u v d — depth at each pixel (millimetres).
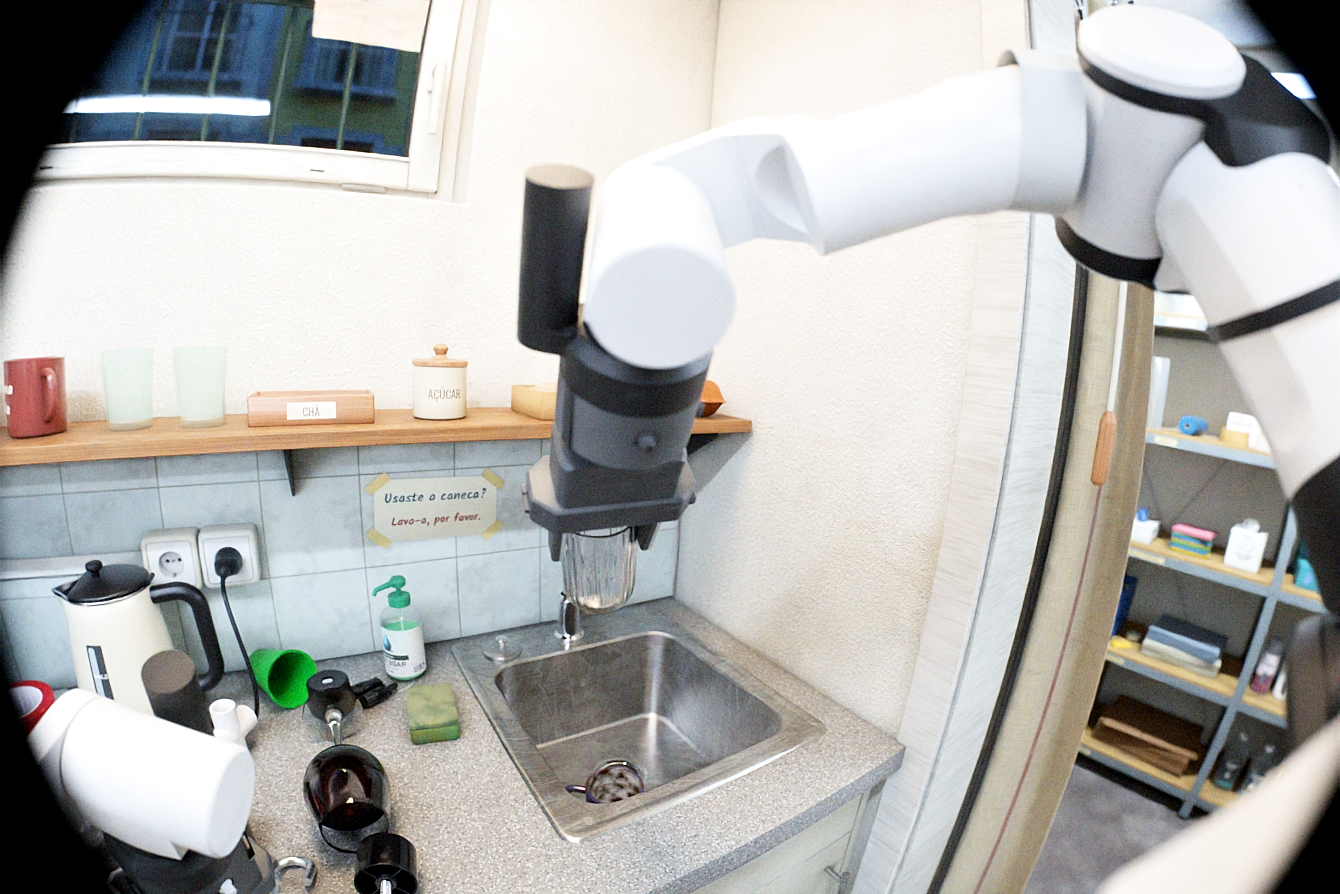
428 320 822
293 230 677
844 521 836
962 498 665
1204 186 174
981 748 883
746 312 984
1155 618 1922
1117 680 2043
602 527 402
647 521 413
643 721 1031
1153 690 1910
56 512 530
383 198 741
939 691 695
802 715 804
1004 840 881
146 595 528
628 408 306
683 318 247
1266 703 1308
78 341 524
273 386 707
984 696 746
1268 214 148
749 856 572
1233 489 1671
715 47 999
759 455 979
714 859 536
